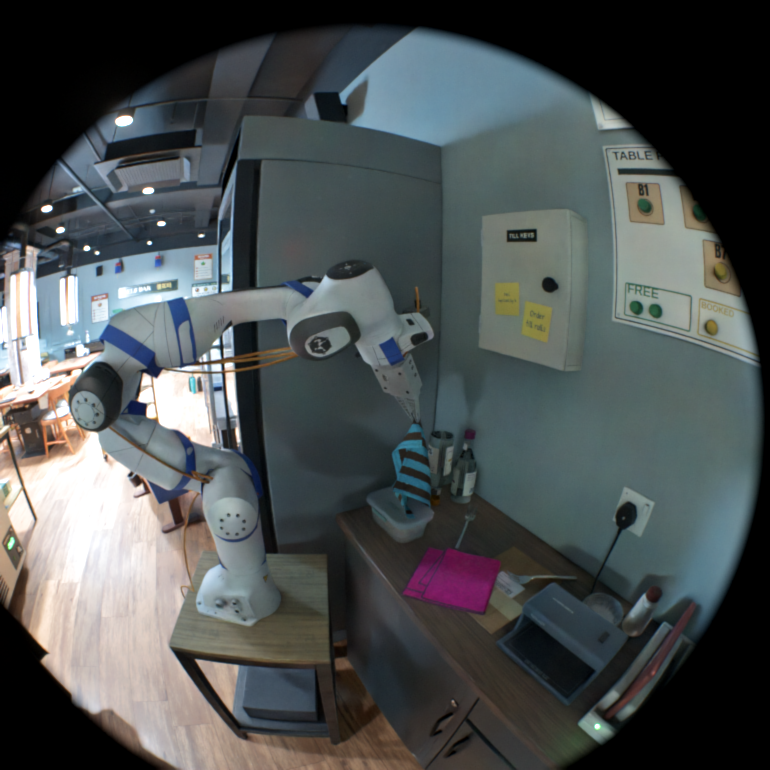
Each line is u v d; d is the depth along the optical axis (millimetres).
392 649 810
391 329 578
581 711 351
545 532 821
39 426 2924
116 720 773
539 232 611
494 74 577
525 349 726
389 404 1109
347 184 825
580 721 322
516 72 513
